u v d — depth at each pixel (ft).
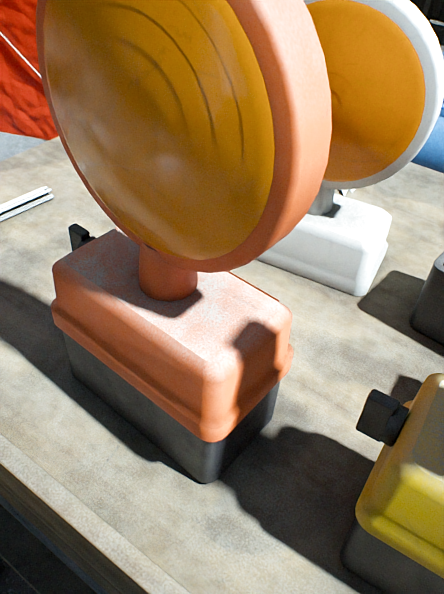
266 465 1.356
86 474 1.311
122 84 0.829
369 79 1.477
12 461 1.151
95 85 0.881
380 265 1.995
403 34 1.398
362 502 1.000
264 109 0.726
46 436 1.383
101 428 1.410
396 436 1.001
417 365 1.635
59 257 1.926
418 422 0.972
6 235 2.005
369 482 1.028
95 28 0.825
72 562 1.521
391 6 1.378
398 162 1.611
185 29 0.725
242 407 1.146
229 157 0.790
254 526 1.238
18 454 1.164
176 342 1.079
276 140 0.744
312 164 0.784
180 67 0.754
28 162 2.415
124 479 1.307
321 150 0.789
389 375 1.599
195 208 0.895
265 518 1.254
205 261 0.992
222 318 1.133
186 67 0.751
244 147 0.773
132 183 0.951
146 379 1.181
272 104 0.719
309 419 1.467
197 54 0.732
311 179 0.806
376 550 1.055
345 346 1.678
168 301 1.161
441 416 0.976
